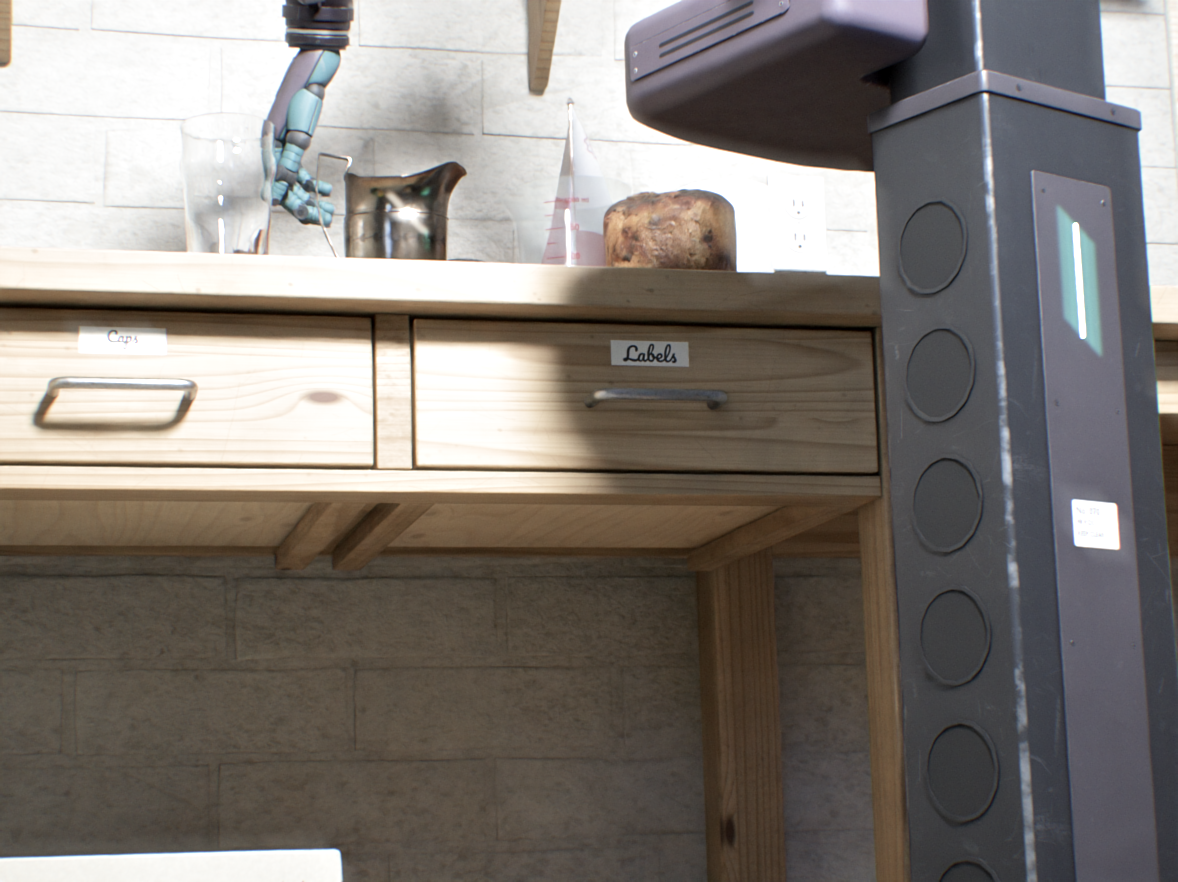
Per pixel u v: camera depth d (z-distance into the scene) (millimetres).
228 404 1909
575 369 1987
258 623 2491
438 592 2545
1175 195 2855
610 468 1981
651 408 1998
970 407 1580
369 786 2489
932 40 1659
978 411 1574
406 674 2521
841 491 2030
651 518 2279
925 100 1637
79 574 2458
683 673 2596
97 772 2423
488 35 2674
